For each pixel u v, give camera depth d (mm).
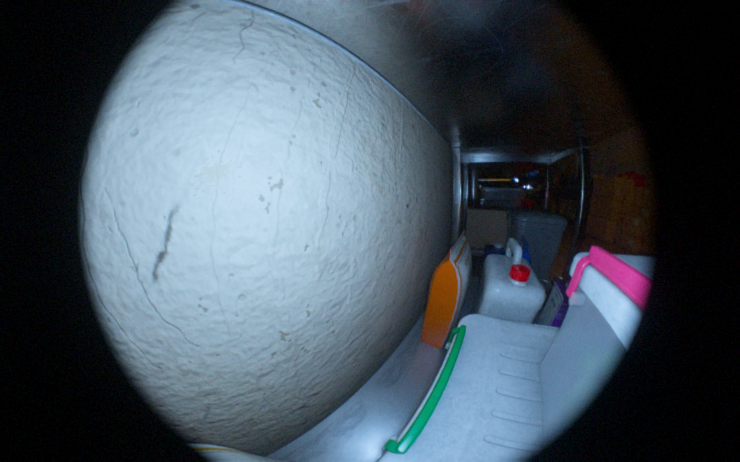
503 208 887
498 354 110
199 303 65
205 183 72
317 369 153
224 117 73
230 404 52
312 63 117
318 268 157
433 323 291
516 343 112
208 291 73
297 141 126
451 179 667
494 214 803
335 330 179
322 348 161
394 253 281
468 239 943
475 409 57
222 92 65
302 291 142
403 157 281
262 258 111
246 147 92
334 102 150
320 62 124
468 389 82
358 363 227
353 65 161
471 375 97
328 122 149
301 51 103
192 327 55
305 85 119
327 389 165
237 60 63
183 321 51
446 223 624
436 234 503
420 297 453
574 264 63
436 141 456
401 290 326
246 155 94
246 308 96
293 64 103
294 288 135
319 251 157
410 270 351
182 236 60
